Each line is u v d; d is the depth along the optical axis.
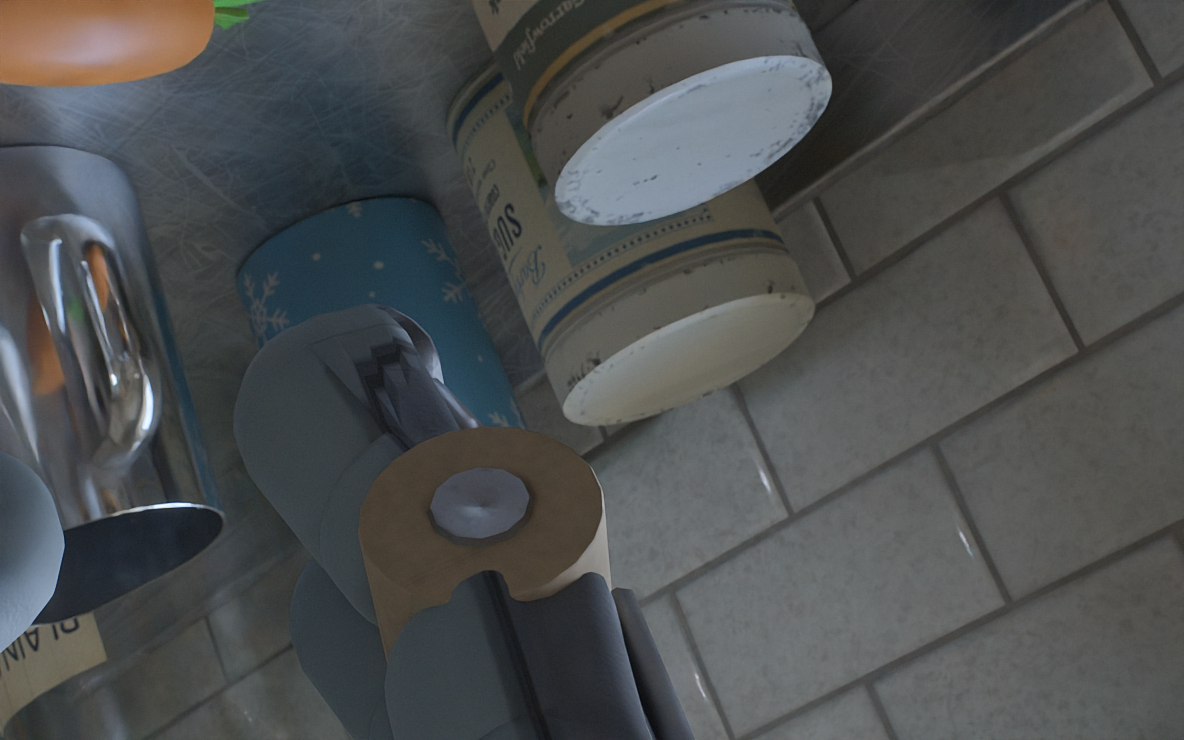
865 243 0.752
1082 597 0.692
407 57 0.638
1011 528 0.710
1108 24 0.689
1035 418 0.705
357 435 0.100
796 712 0.771
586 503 0.095
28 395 0.559
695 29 0.485
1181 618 0.668
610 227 0.634
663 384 0.681
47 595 0.118
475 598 0.089
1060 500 0.698
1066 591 0.696
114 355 0.530
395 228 0.728
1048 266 0.702
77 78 0.489
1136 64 0.683
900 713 0.739
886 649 0.743
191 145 0.635
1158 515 0.674
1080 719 0.692
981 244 0.719
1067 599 0.695
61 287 0.575
